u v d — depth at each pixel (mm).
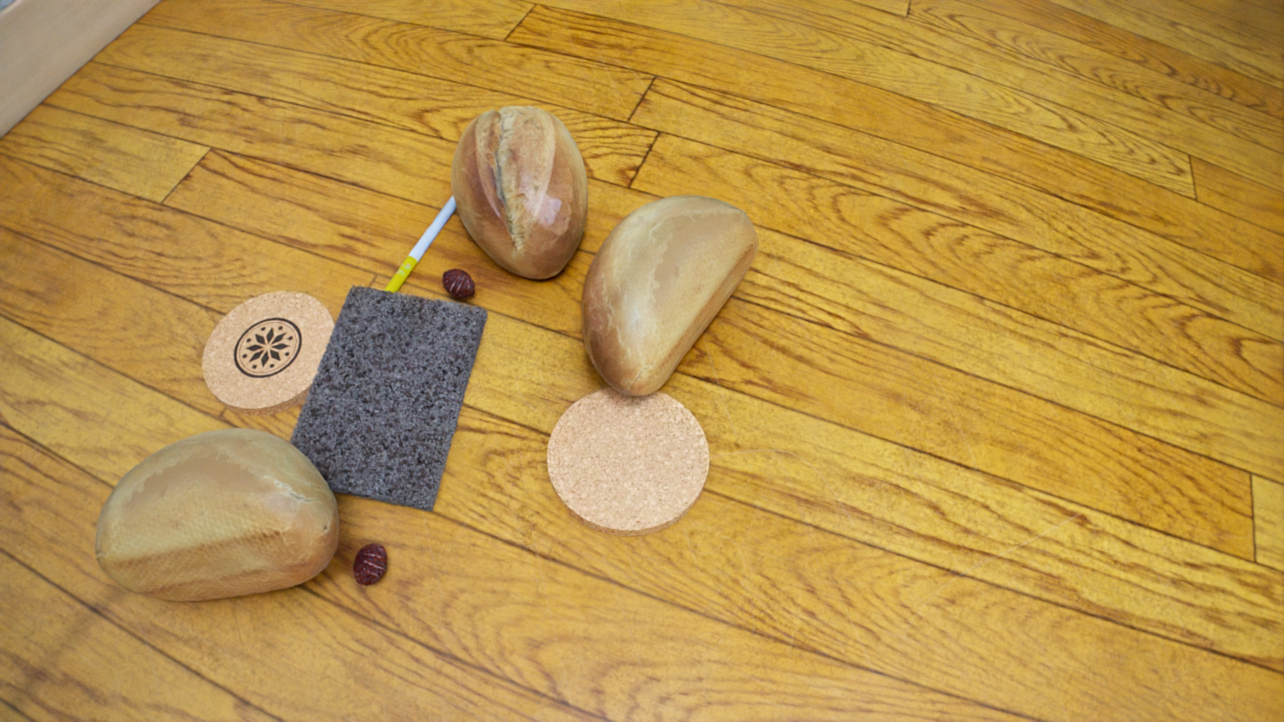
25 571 444
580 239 577
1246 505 496
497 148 558
